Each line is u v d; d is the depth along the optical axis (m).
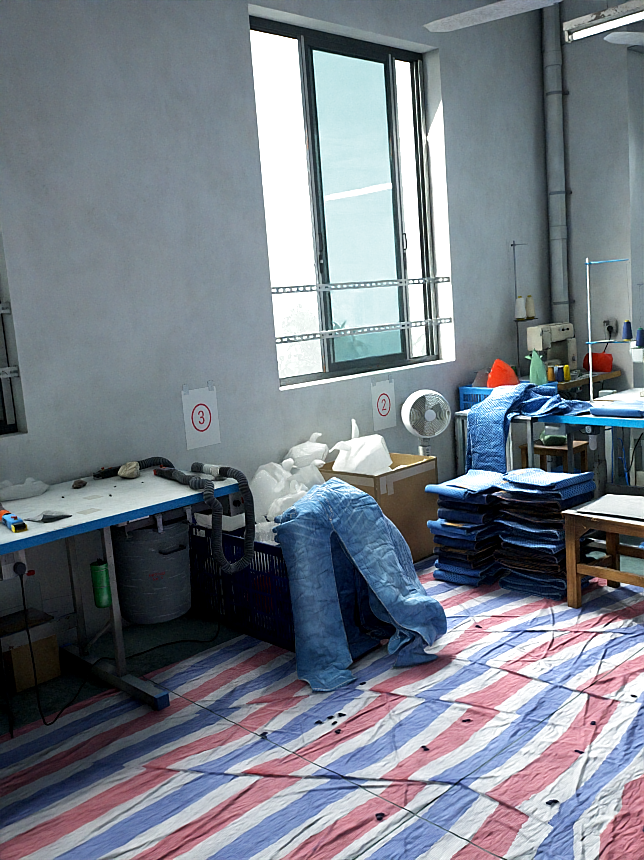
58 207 3.666
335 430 4.923
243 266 4.385
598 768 2.561
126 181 3.887
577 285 6.271
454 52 5.477
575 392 5.761
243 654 3.596
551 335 5.828
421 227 5.674
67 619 3.480
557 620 3.700
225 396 4.354
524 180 6.114
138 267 3.957
